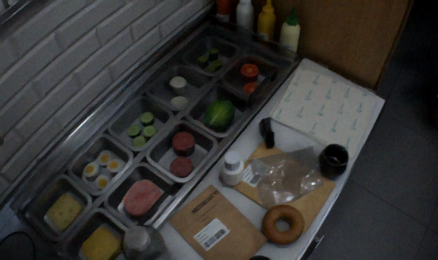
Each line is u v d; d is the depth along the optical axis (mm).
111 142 1031
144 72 1126
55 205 948
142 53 1094
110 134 1108
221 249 827
